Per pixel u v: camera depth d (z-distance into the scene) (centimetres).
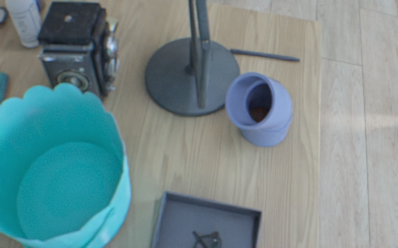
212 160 58.8
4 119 41.8
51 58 46.0
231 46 68.4
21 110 43.5
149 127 58.1
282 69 69.2
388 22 193.7
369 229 144.6
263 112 64.6
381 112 168.2
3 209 42.6
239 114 56.4
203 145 59.4
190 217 54.0
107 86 55.4
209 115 61.7
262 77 52.7
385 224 147.0
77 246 42.5
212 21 69.7
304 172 62.1
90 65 48.9
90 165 52.7
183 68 61.7
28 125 45.9
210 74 62.8
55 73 49.0
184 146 58.5
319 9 184.6
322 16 183.1
